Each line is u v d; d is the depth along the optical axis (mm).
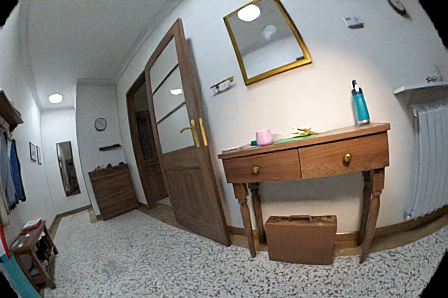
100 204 1979
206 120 1274
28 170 1061
